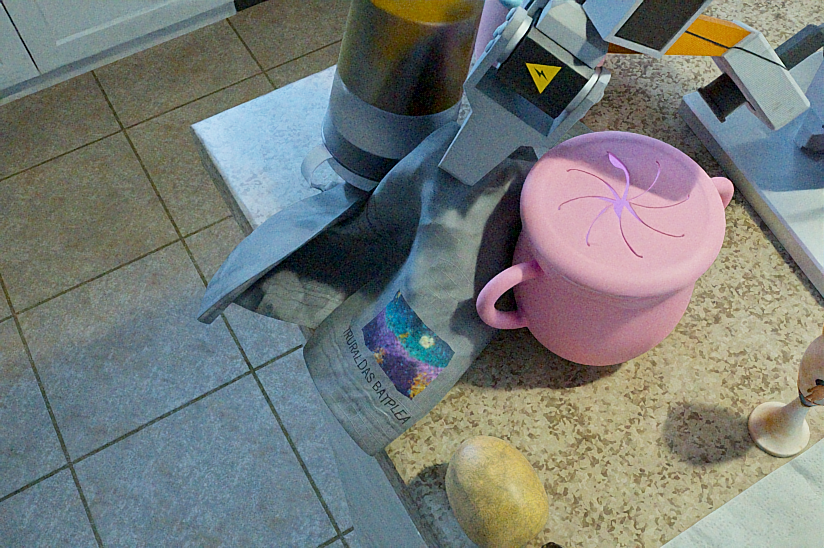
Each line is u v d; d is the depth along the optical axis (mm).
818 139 463
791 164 467
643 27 285
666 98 517
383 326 391
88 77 1829
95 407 1402
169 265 1555
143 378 1429
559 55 296
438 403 410
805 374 340
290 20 1915
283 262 454
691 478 386
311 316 435
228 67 1836
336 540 1274
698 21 300
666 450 394
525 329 431
